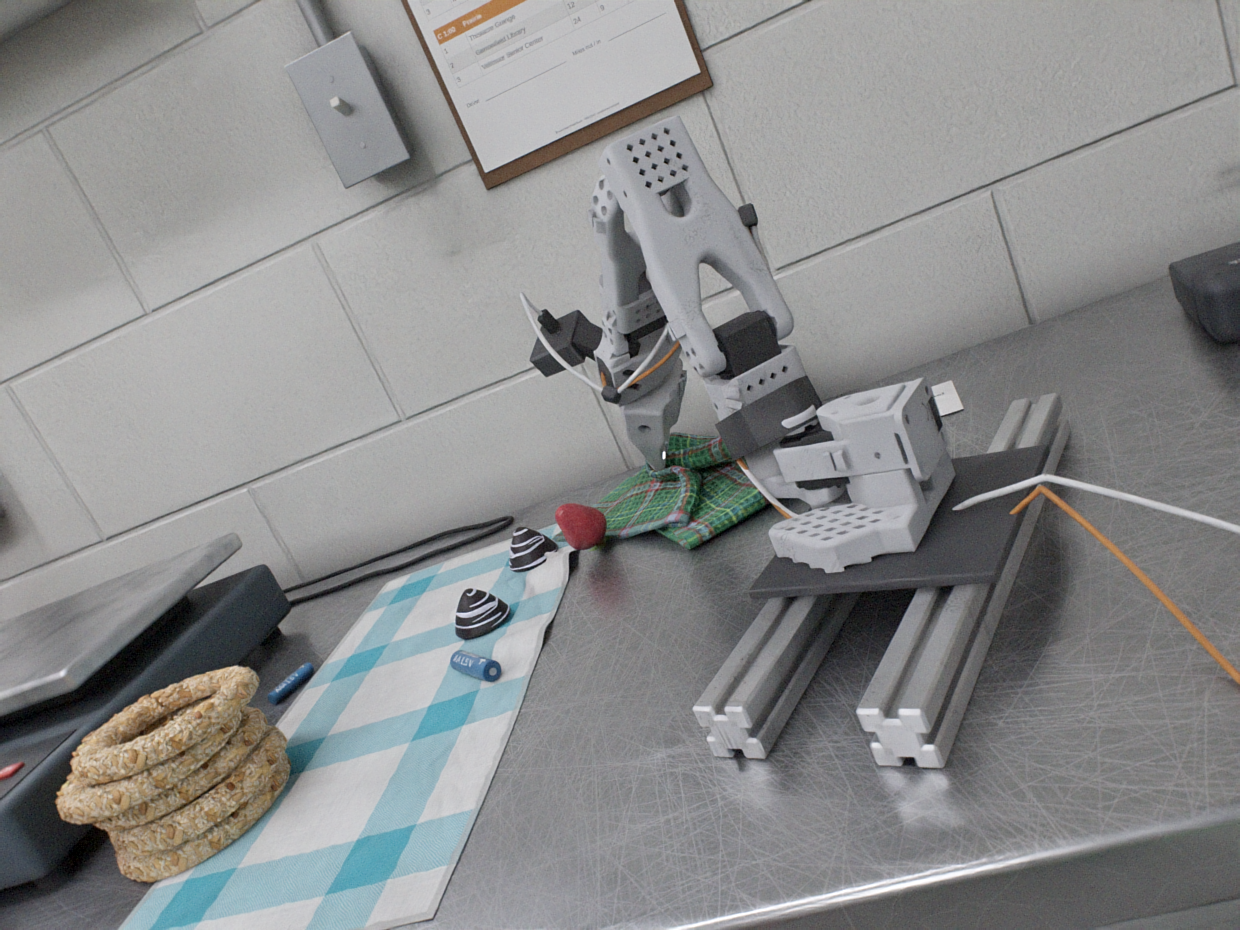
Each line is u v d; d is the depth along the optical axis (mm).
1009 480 517
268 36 875
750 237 546
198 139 917
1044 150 822
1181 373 637
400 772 575
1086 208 833
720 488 769
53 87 919
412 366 969
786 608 512
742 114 844
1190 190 817
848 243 870
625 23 825
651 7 818
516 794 503
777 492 574
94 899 590
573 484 991
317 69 834
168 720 648
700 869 395
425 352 962
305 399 998
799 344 908
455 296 938
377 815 540
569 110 857
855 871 360
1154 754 352
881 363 904
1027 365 767
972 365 821
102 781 554
